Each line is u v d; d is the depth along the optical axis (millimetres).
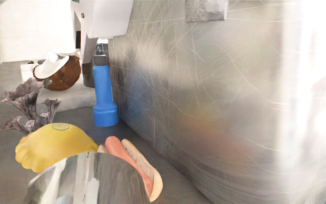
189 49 259
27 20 2455
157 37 319
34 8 2461
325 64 173
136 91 416
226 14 203
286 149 182
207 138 254
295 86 171
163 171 331
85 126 497
